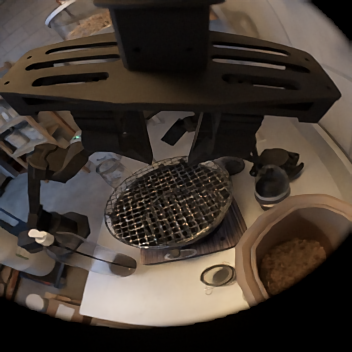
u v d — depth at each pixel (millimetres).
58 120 2537
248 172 509
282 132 555
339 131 287
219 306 219
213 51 78
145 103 64
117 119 101
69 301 848
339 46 160
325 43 192
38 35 1823
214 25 881
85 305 316
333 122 303
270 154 469
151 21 53
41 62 90
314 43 225
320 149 382
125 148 113
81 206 2097
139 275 375
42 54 95
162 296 296
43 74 82
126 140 115
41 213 567
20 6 1537
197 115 325
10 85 82
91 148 110
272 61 73
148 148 162
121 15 51
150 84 69
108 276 399
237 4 409
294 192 379
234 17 524
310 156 428
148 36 59
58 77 81
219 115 89
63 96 71
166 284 326
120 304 301
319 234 210
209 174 436
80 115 96
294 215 199
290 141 510
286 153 441
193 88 66
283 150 454
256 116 82
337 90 59
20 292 1159
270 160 454
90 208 2007
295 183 397
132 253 447
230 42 83
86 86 72
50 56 92
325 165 370
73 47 96
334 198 159
